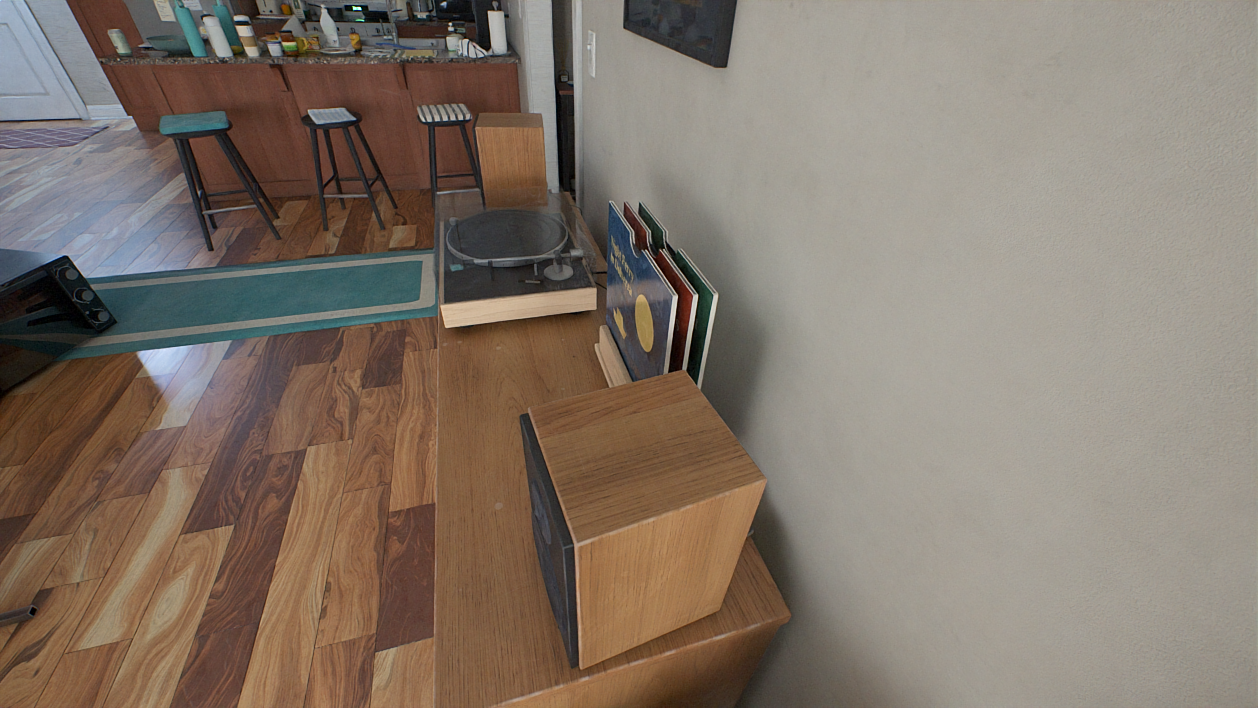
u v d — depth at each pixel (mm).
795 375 673
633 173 1238
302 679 1194
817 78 548
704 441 490
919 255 452
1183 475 292
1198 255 273
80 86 4657
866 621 599
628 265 779
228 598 1334
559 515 422
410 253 2910
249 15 4324
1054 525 369
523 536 702
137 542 1447
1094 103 309
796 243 629
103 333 2201
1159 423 300
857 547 597
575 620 489
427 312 2439
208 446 1736
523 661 577
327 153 3419
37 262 1956
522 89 3306
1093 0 301
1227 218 260
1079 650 363
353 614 1317
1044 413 365
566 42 3078
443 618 610
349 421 1857
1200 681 297
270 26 4332
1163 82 276
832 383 599
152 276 2594
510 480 776
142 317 2307
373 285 2614
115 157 4000
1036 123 342
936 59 408
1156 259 290
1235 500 272
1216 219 264
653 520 420
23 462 1647
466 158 3694
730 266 810
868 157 494
